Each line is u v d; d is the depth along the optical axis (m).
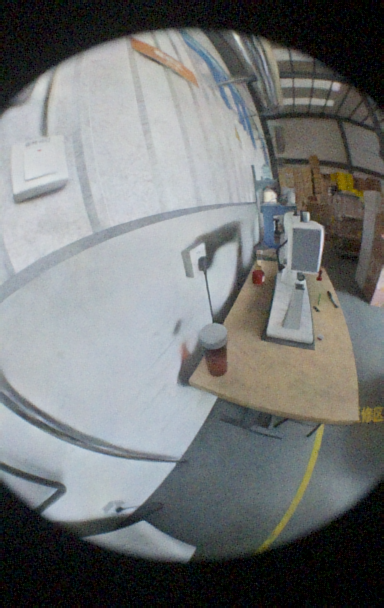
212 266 0.626
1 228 0.091
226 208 0.696
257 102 3.136
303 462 0.402
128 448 0.309
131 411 0.327
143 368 0.361
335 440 0.407
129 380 0.322
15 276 0.119
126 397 0.314
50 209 0.155
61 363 0.187
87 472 0.168
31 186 0.091
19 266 0.131
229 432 0.761
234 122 0.776
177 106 0.284
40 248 0.157
